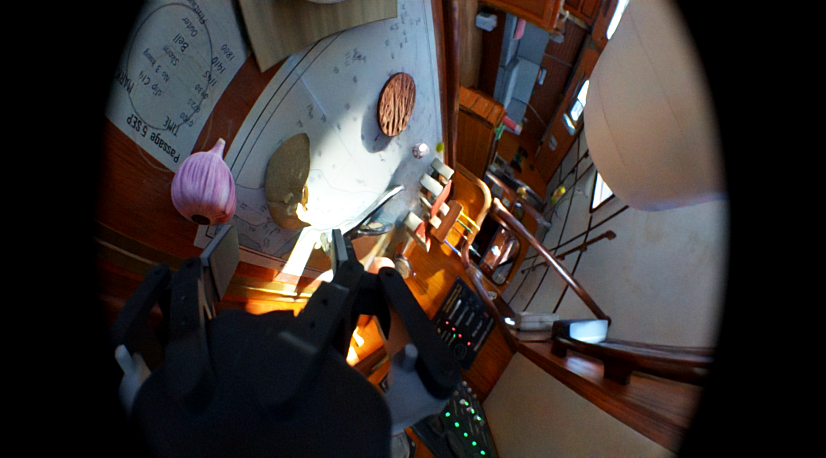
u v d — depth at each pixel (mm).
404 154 362
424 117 350
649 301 266
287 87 126
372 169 303
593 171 1263
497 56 1860
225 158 102
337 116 194
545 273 1568
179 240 77
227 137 97
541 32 1491
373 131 259
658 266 264
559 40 1488
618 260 572
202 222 78
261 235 173
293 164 151
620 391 118
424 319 67
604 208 908
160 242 56
